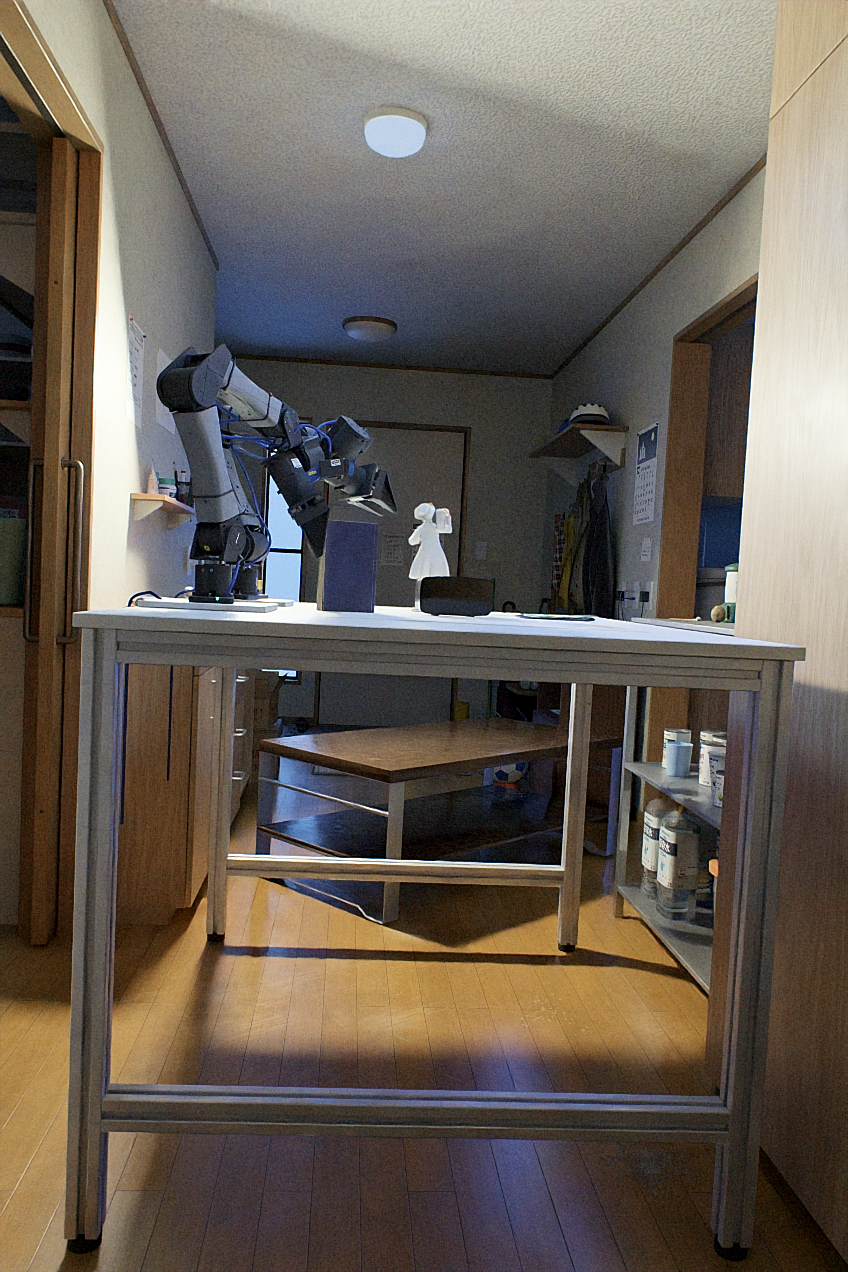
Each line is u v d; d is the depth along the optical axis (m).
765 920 1.379
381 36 2.549
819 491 1.533
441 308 4.997
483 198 3.569
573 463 5.566
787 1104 1.547
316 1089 1.402
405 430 6.418
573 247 4.026
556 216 3.704
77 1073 1.342
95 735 1.325
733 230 3.370
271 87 2.841
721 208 3.478
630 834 3.921
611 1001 2.293
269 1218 1.452
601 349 5.135
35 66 2.016
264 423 1.796
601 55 2.587
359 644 1.325
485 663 1.347
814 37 1.623
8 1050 1.918
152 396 3.198
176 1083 1.825
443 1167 1.602
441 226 3.865
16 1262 1.334
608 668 1.356
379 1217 1.467
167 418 3.460
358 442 1.972
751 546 1.784
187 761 2.618
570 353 5.795
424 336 5.571
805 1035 1.499
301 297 4.927
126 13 2.502
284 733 6.070
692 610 3.980
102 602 2.670
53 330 2.352
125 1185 1.514
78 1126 1.346
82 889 1.326
